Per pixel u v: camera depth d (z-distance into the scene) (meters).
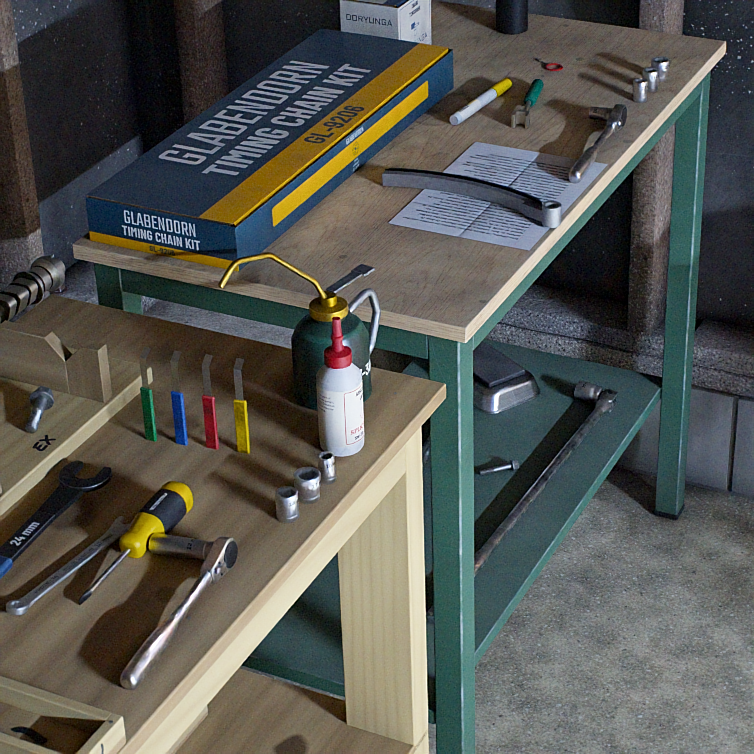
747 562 2.960
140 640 1.632
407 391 1.971
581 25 2.755
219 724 2.225
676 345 2.903
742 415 3.032
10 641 1.636
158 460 1.874
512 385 2.918
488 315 2.053
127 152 3.401
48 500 1.805
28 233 3.022
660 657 2.770
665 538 3.022
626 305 3.129
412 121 2.467
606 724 2.649
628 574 2.944
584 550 3.001
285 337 3.230
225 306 2.159
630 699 2.693
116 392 1.953
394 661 2.132
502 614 2.484
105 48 3.271
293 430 1.914
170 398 1.974
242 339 2.076
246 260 1.782
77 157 3.261
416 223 2.215
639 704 2.683
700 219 2.814
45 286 2.031
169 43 3.306
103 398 1.933
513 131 2.436
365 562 2.079
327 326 1.912
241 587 1.693
